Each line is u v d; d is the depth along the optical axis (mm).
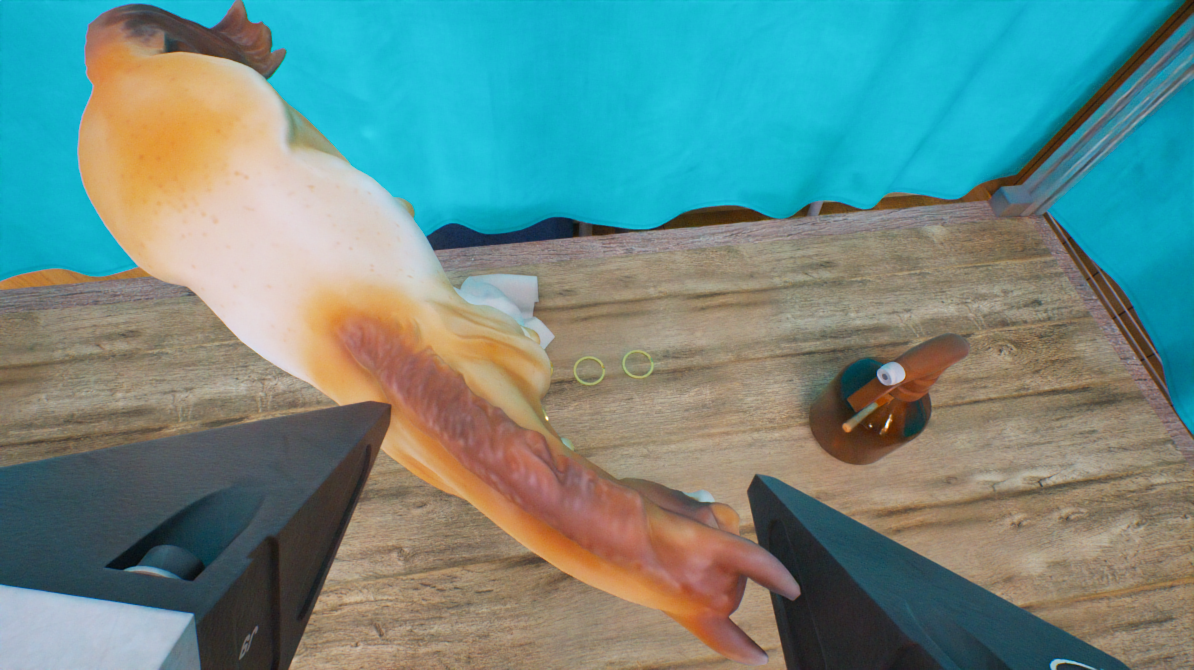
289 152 127
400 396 107
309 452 84
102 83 132
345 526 94
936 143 654
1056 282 664
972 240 689
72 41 426
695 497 131
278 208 123
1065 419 582
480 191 610
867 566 87
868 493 539
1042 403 590
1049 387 599
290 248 123
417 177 591
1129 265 650
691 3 448
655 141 567
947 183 702
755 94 562
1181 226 595
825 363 603
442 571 494
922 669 68
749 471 545
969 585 88
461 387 106
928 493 541
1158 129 590
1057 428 577
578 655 467
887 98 582
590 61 503
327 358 123
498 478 94
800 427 568
